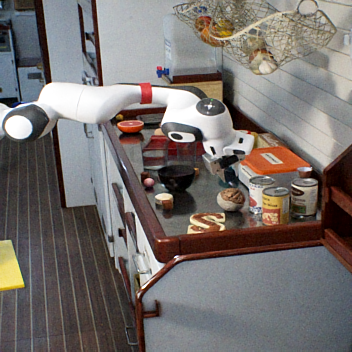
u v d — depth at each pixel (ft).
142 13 10.308
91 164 13.962
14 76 23.716
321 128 7.277
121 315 10.384
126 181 7.880
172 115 5.989
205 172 8.179
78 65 13.552
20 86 23.653
